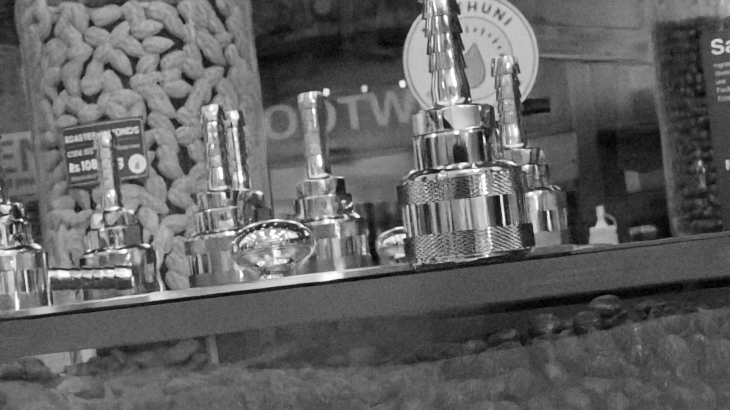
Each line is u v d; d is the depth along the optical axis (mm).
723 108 1008
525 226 513
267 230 634
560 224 750
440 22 519
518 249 511
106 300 560
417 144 516
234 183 850
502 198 509
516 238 510
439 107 514
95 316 476
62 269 824
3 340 479
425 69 4452
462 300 465
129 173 1319
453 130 513
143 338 475
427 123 516
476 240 505
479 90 4436
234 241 639
